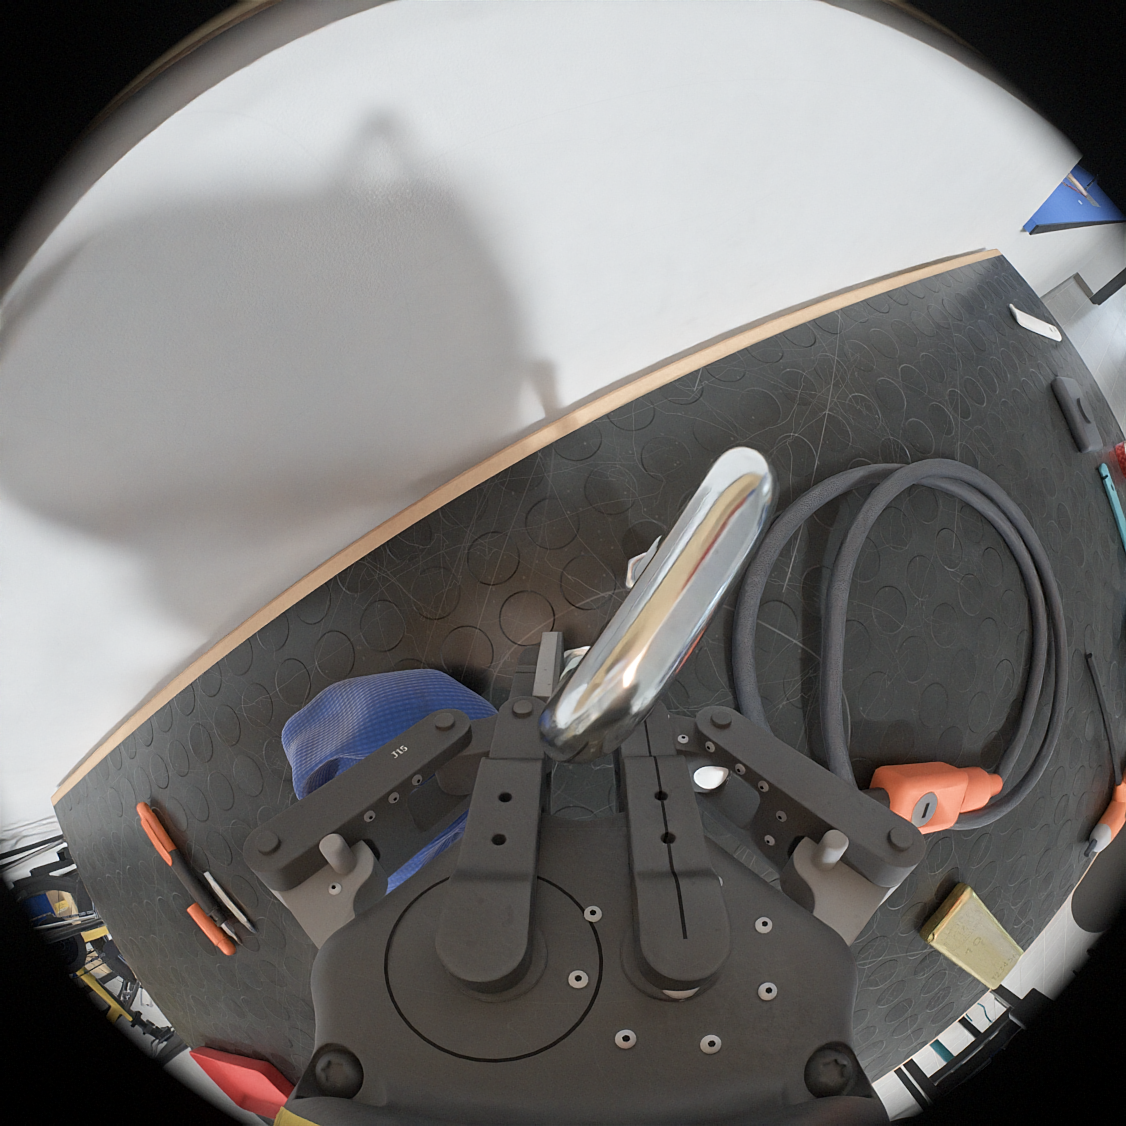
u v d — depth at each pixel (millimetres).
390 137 54
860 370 194
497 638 174
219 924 134
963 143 92
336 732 118
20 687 84
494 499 186
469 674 172
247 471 118
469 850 53
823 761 157
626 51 51
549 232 103
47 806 182
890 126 84
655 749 81
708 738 84
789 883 57
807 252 167
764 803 71
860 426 187
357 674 173
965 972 113
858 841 52
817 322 201
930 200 144
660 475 185
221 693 173
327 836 56
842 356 196
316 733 121
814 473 183
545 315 139
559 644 126
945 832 142
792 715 162
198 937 139
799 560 175
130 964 123
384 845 68
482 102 55
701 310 184
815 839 60
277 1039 121
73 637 102
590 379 197
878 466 173
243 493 125
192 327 64
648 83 62
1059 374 195
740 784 90
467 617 176
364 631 177
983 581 168
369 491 178
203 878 150
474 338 131
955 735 153
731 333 221
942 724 155
